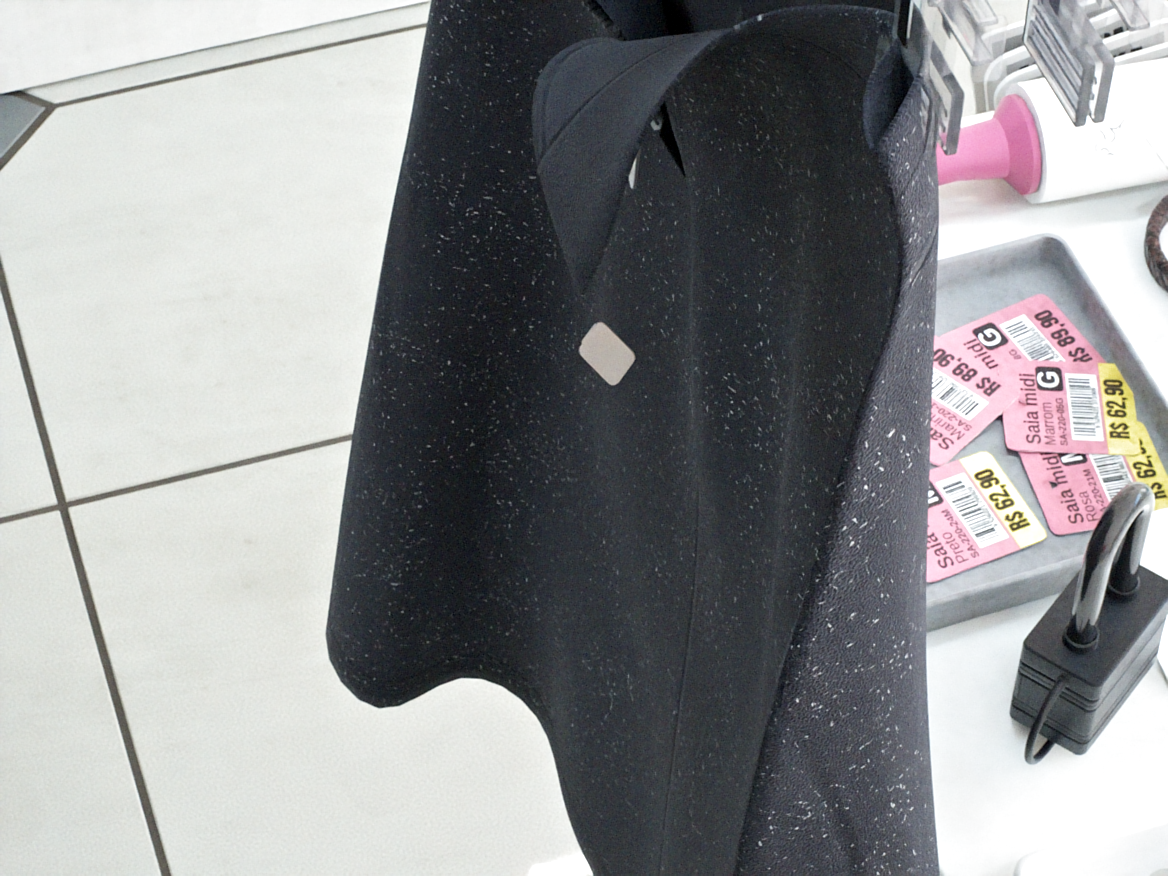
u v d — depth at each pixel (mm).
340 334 2251
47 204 2334
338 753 2013
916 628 742
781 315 843
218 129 2389
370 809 1985
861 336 753
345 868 1956
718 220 847
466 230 1056
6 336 2246
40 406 2204
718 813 1025
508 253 1062
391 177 2356
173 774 2000
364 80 2426
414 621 1214
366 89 2419
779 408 868
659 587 1047
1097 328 1166
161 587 2099
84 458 2172
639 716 1128
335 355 2238
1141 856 1014
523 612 1219
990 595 1073
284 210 2332
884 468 691
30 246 2305
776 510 893
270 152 2373
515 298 1079
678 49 717
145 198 2339
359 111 2403
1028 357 1158
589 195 738
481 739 2022
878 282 732
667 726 1081
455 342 1097
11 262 2295
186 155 2370
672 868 1103
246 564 2113
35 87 2419
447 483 1154
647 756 1129
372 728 2027
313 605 2091
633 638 1107
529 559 1187
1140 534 1005
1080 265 1171
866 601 717
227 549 2121
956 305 1177
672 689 1063
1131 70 1200
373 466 1156
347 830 1975
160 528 2132
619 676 1137
